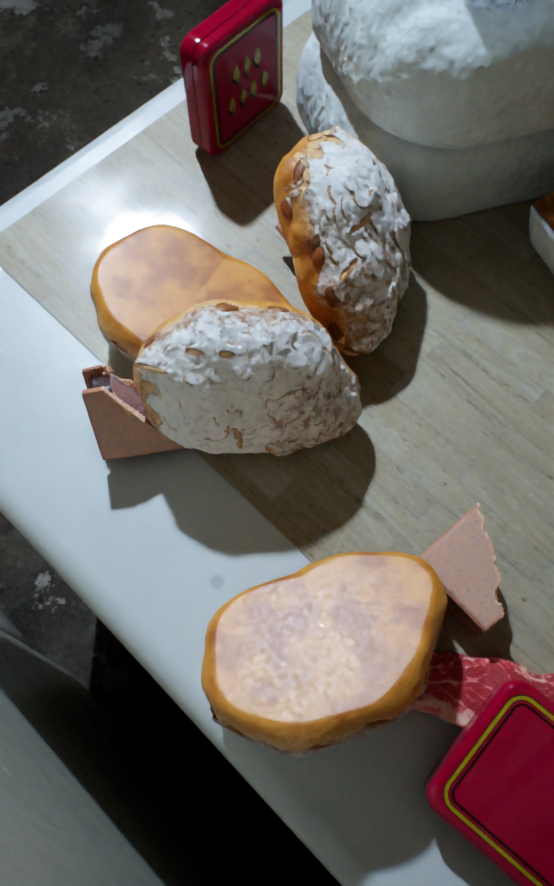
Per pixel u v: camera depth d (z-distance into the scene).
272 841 1.206
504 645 0.470
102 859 0.483
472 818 0.409
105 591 0.485
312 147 0.498
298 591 0.443
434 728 0.453
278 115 0.630
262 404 0.458
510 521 0.499
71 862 0.422
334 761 0.446
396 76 0.494
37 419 0.529
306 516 0.501
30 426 0.527
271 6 0.548
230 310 0.449
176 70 1.819
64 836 0.451
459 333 0.552
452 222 0.589
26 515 0.505
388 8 0.488
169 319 0.460
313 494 0.507
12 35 1.865
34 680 0.829
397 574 0.441
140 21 1.880
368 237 0.496
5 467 0.516
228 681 0.414
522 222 0.588
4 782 0.433
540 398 0.532
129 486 0.511
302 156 0.491
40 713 0.703
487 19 0.474
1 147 1.734
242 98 0.588
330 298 0.497
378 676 0.405
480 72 0.477
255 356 0.444
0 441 0.523
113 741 0.998
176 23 1.877
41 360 0.547
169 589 0.484
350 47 0.518
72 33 1.867
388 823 0.434
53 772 0.558
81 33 1.866
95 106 1.779
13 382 0.540
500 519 0.500
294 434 0.476
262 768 0.447
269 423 0.468
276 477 0.511
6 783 0.435
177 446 0.506
